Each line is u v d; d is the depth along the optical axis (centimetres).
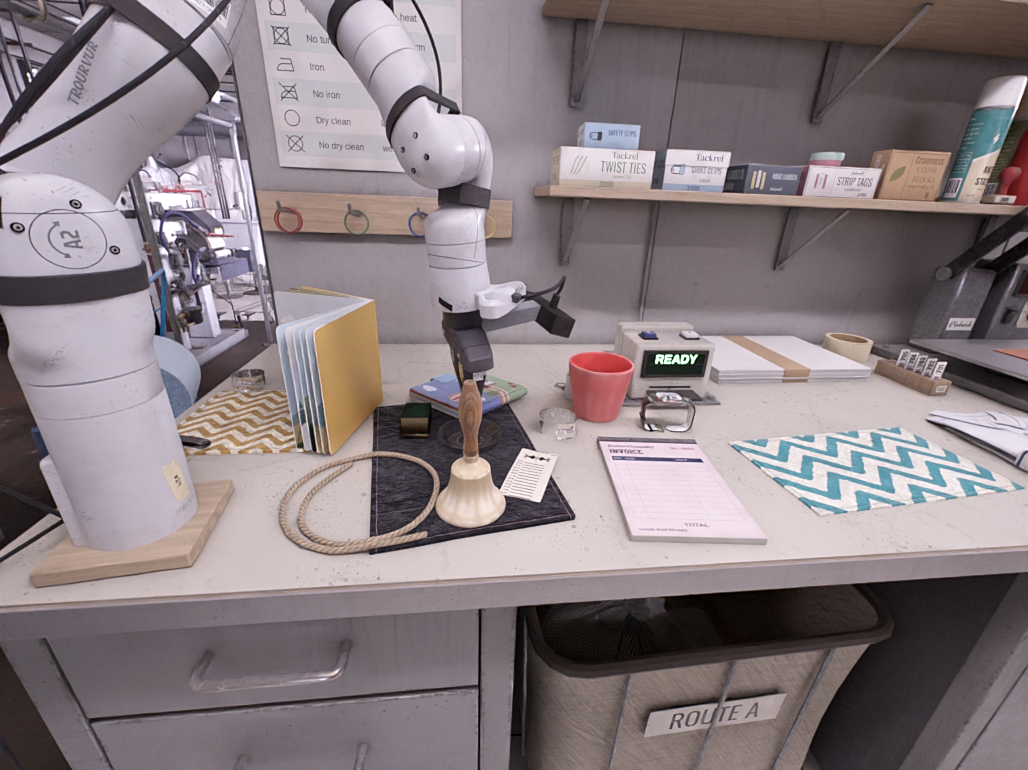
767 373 93.0
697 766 81.4
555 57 90.4
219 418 69.5
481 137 47.1
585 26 88.1
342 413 63.0
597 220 103.5
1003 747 72.9
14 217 30.8
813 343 122.3
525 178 98.4
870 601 79.3
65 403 36.2
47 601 38.6
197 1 37.9
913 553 48.5
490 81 90.7
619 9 82.7
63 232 32.8
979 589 67.0
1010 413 83.7
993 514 54.9
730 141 100.1
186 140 675.3
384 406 75.6
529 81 91.5
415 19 85.2
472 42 87.9
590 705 70.8
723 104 97.1
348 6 43.4
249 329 419.0
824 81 96.7
